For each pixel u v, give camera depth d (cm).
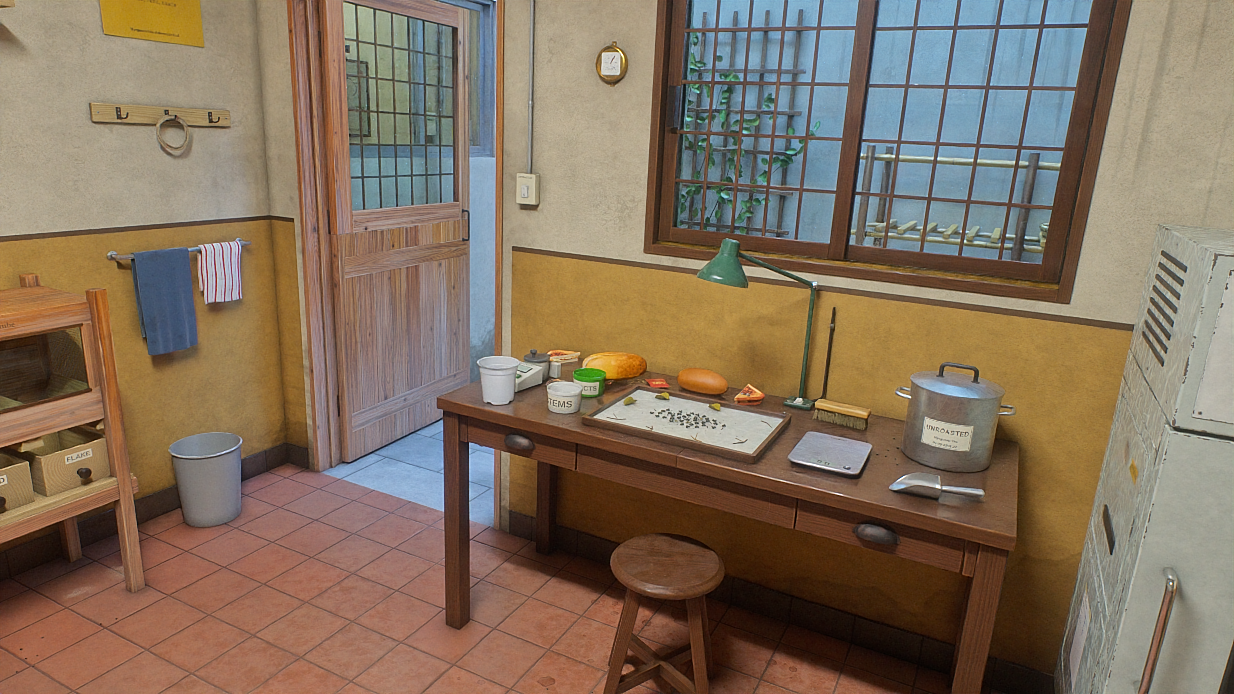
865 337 221.6
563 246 261.2
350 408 347.7
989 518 164.2
